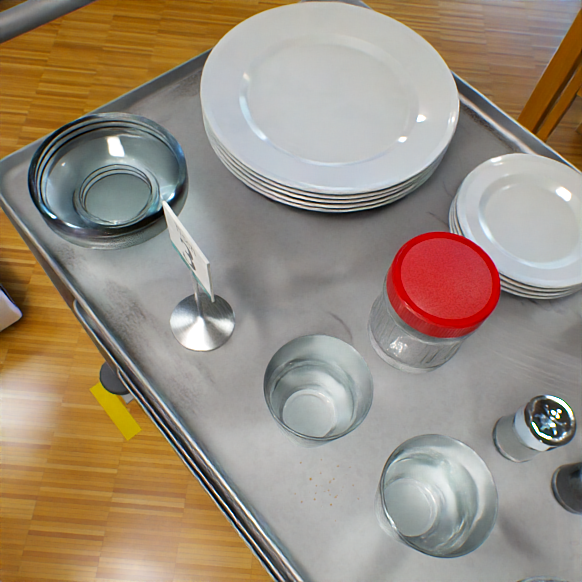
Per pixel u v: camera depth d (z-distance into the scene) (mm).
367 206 575
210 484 739
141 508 1261
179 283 553
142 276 554
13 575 1190
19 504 1251
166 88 662
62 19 1929
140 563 1212
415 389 518
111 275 552
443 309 428
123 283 549
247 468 479
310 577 445
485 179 582
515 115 1845
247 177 573
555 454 498
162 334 528
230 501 750
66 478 1280
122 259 561
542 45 2000
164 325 532
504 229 565
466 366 530
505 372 529
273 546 435
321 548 455
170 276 556
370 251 580
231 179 611
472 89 663
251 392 508
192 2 2002
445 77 623
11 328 1431
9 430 1320
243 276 560
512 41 2001
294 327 538
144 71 1843
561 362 537
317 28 657
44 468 1287
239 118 590
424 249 450
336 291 558
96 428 1333
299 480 477
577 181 586
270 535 455
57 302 1469
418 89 623
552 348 543
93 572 1200
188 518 1257
